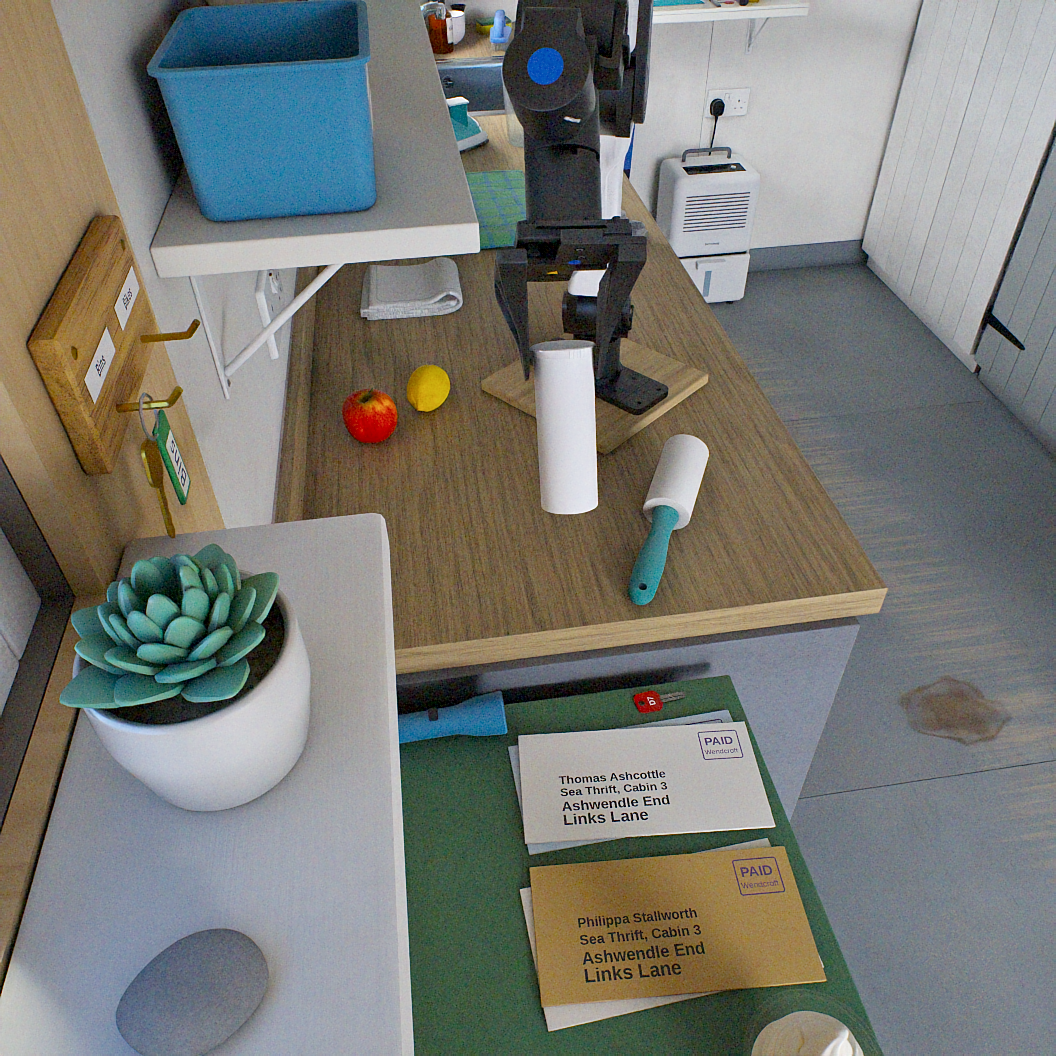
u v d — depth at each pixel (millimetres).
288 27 674
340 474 1055
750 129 3047
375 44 956
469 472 1053
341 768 364
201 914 320
